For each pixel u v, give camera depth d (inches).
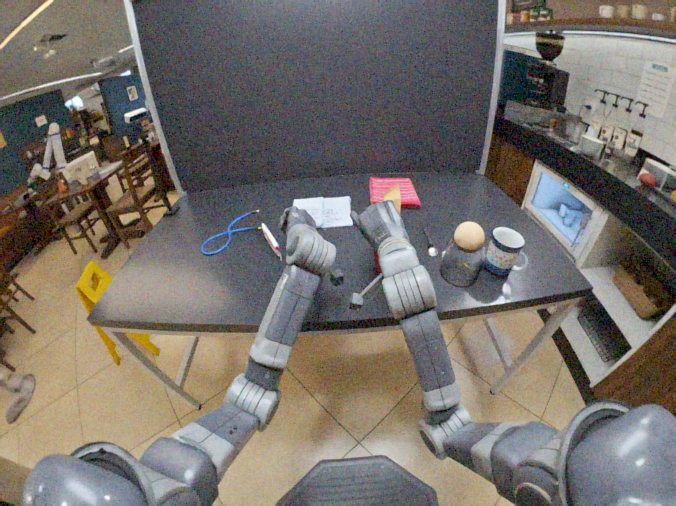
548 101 49.28
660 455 2.38
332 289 23.67
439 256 26.00
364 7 26.36
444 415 15.36
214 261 28.06
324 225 31.07
